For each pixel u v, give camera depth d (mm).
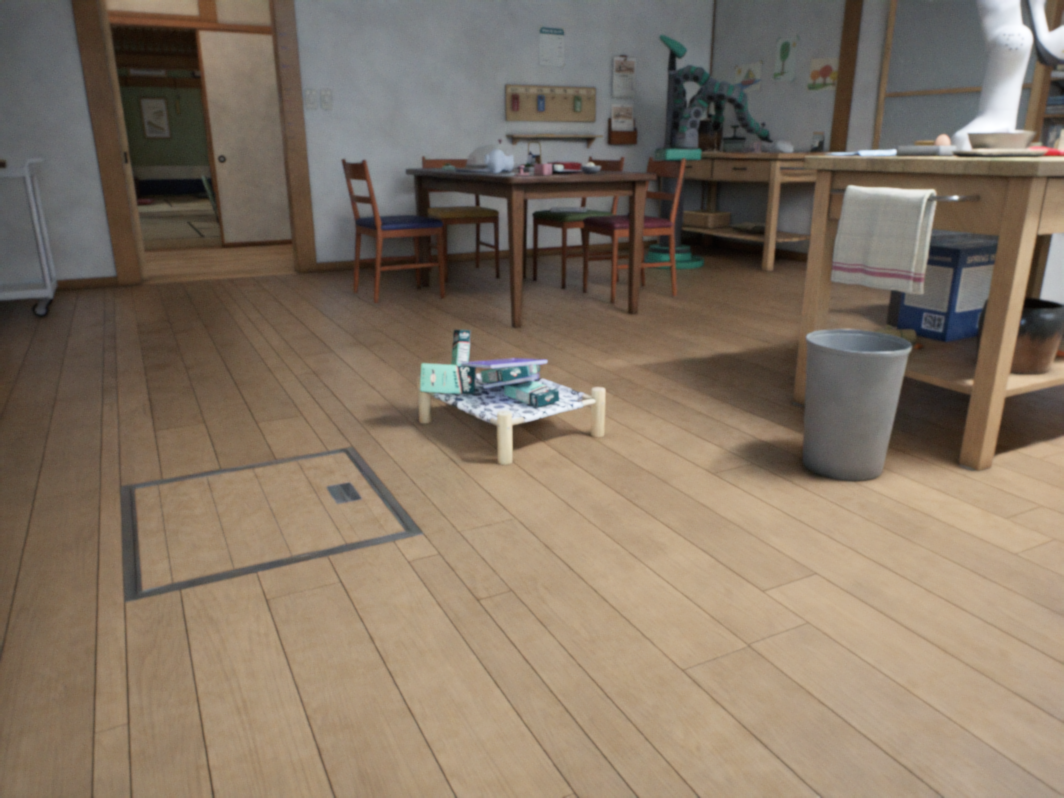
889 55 5282
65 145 4890
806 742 1227
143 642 1477
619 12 6349
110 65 5003
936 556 1779
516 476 2214
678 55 5618
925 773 1166
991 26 2515
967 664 1411
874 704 1310
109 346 3662
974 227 2155
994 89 2513
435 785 1146
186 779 1158
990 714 1286
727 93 5412
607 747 1217
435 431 2564
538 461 2319
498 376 2440
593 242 6825
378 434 2539
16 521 1956
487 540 1856
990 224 2114
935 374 2358
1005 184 2063
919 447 2419
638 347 3623
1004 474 2220
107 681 1370
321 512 2000
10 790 1139
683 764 1184
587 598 1618
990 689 1345
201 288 5148
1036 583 1669
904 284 2244
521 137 6257
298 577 1698
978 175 2124
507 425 2259
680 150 5621
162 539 1865
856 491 2113
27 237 4930
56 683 1366
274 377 3165
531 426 2607
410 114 5808
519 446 2435
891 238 2258
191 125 14315
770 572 1714
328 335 3865
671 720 1274
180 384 3075
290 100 5398
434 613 1567
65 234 5019
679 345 3657
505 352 3540
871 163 2369
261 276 5615
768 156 5564
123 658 1432
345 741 1231
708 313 4349
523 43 6054
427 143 5925
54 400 2886
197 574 1712
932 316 2770
